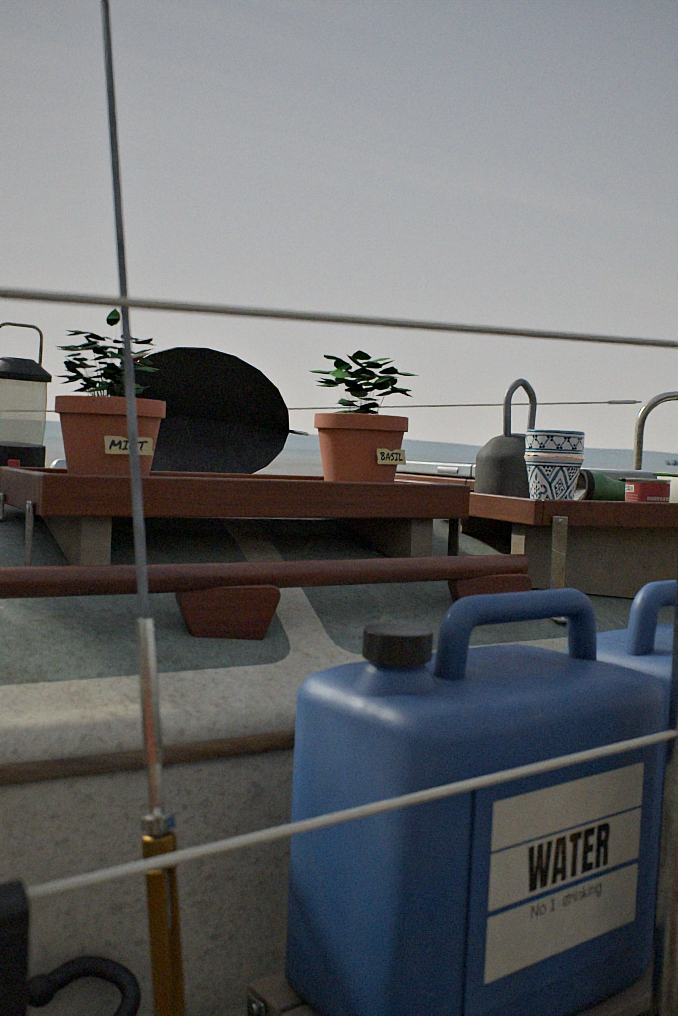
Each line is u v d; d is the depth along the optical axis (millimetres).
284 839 920
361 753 704
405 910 672
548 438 1303
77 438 1105
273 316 533
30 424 1355
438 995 673
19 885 472
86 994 815
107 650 946
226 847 538
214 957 874
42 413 1373
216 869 883
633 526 1308
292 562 1058
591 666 839
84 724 843
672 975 749
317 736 745
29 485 1056
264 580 1034
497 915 693
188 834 872
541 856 718
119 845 840
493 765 683
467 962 678
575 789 738
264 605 1029
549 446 1304
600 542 1346
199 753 877
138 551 629
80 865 822
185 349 1560
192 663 962
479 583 1198
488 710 691
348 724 716
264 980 802
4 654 902
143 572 629
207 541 1226
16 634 934
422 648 722
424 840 666
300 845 763
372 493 1202
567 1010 754
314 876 748
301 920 761
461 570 1175
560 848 732
